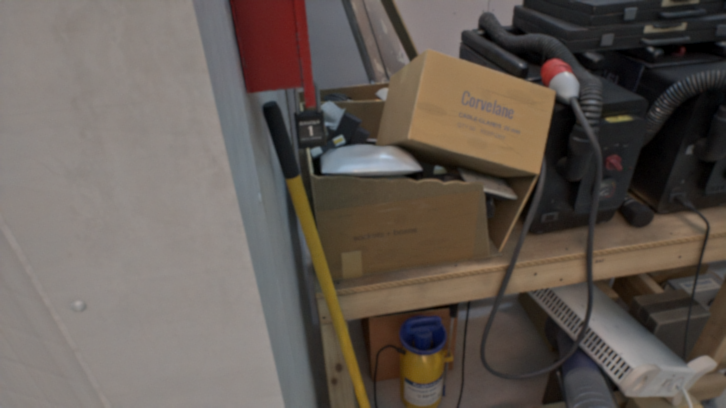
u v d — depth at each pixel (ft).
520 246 3.750
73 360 1.257
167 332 1.250
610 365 4.485
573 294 5.162
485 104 3.369
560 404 5.483
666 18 4.077
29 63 0.845
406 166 3.341
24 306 1.136
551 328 6.236
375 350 6.226
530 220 3.623
